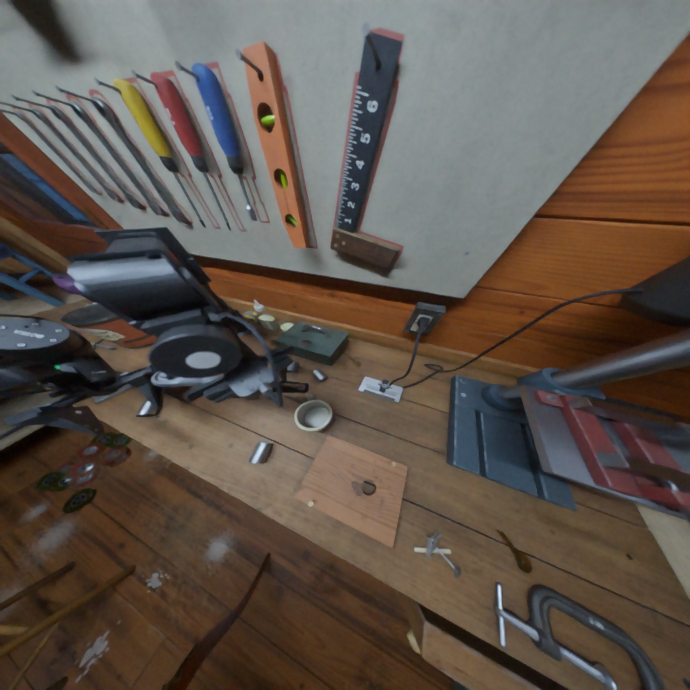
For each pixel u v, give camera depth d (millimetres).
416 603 253
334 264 384
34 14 217
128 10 191
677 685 200
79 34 219
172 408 431
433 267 316
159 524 811
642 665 203
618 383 431
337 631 626
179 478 939
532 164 187
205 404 441
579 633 222
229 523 818
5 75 286
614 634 215
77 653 585
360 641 613
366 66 168
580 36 132
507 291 338
